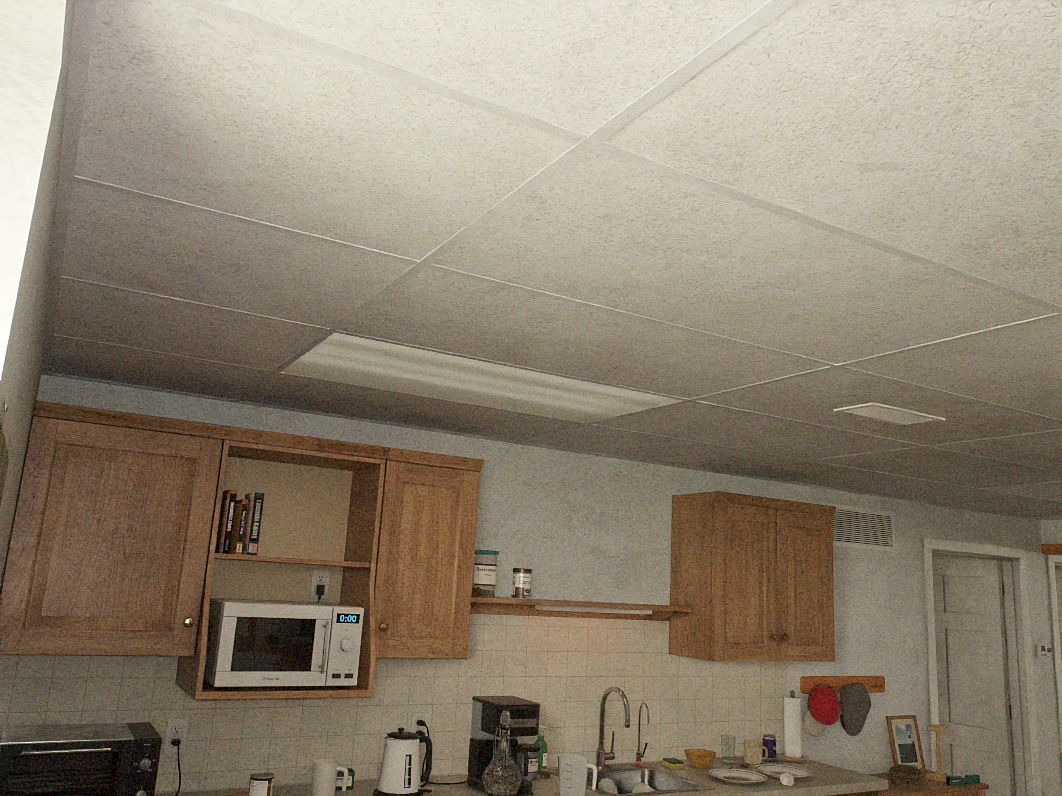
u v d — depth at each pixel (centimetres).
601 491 414.3
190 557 286.9
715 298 186.2
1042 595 581.6
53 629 264.5
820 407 285.6
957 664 597.9
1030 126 113.4
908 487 467.7
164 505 285.5
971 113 111.2
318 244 168.3
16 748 250.5
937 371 233.9
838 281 172.2
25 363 143.5
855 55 100.8
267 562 330.4
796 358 229.1
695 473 445.5
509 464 391.2
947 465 388.0
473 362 252.8
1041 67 101.0
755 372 245.8
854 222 145.1
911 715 495.7
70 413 274.9
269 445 305.8
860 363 230.4
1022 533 581.2
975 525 556.7
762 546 417.4
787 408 290.0
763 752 423.4
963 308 183.7
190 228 163.9
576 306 196.8
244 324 226.7
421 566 327.4
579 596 398.9
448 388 289.2
